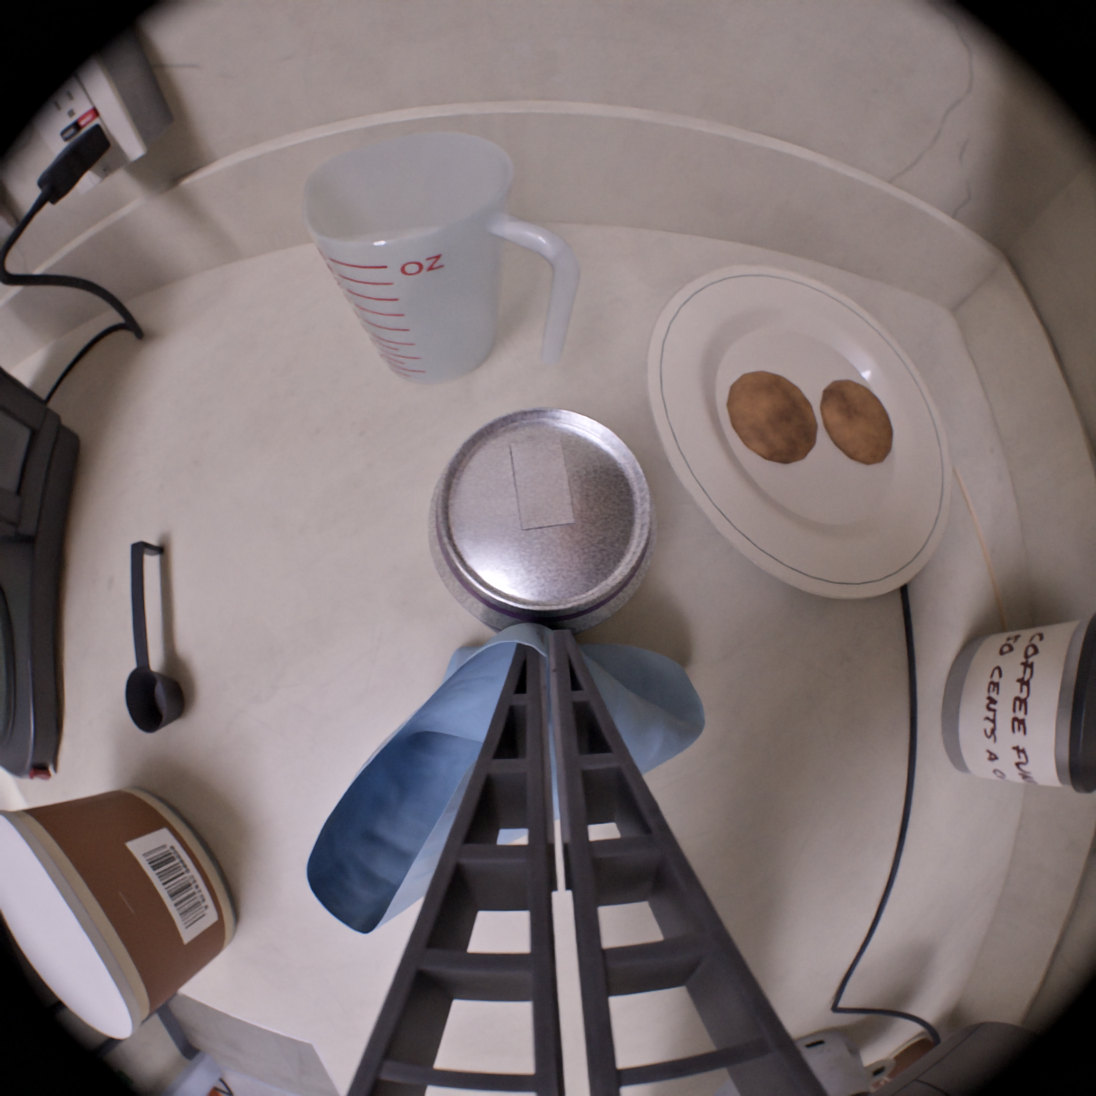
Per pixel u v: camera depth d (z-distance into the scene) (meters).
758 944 0.206
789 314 0.277
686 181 0.249
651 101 0.199
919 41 0.077
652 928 0.207
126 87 0.067
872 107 0.156
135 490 0.234
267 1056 0.724
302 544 0.237
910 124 0.155
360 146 0.204
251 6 0.070
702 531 0.253
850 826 0.224
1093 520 0.189
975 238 0.223
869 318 0.277
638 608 0.243
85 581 0.218
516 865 0.054
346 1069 0.160
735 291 0.270
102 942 0.071
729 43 0.141
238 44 0.095
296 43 0.116
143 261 0.230
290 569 0.234
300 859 0.201
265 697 0.219
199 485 0.239
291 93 0.155
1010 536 0.275
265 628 0.226
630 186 0.258
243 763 0.210
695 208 0.274
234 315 0.264
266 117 0.167
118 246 0.199
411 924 0.199
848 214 0.249
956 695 0.230
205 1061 0.594
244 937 0.183
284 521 0.239
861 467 0.265
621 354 0.272
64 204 0.129
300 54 0.126
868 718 0.238
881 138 0.180
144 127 0.106
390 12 0.114
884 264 0.292
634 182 0.254
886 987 0.193
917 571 0.238
